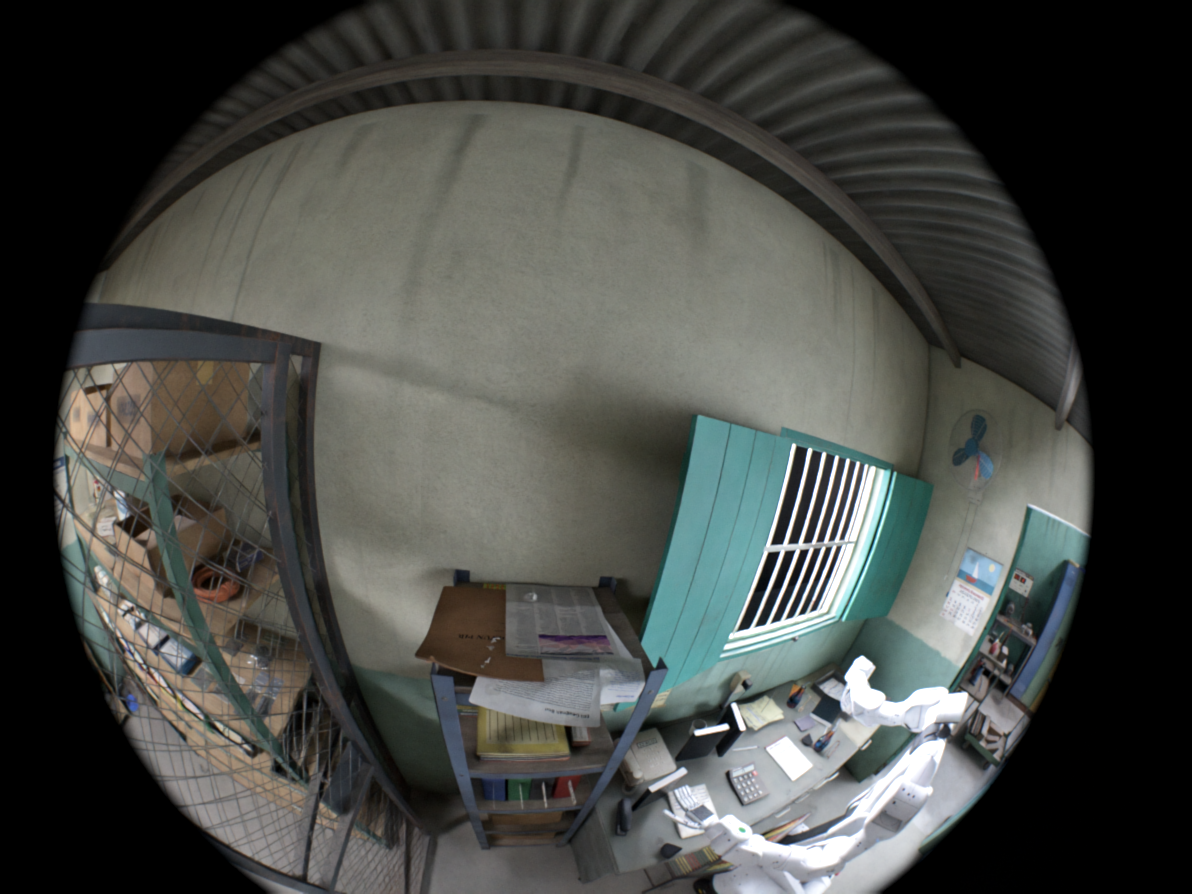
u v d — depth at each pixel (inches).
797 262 27.75
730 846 13.32
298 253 17.72
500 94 15.81
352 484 24.52
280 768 14.30
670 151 21.91
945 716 7.94
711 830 16.30
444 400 24.74
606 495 29.50
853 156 10.25
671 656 30.49
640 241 24.42
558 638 22.30
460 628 21.47
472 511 27.37
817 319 30.05
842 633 50.29
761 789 24.53
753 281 27.35
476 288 23.01
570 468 28.23
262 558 21.10
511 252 22.74
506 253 22.68
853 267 29.60
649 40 6.30
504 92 15.59
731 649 41.06
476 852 26.45
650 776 29.79
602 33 6.14
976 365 25.24
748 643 41.83
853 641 54.40
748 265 26.81
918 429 41.79
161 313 3.76
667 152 21.92
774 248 26.81
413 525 26.55
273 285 17.82
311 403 21.34
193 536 13.97
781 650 43.82
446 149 18.17
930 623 33.66
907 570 42.75
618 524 30.46
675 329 27.09
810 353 30.84
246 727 11.31
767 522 32.57
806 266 28.10
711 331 27.80
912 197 8.97
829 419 33.72
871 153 8.06
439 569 27.98
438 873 18.93
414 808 32.70
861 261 29.85
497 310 23.84
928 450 41.88
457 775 18.64
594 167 21.54
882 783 10.85
